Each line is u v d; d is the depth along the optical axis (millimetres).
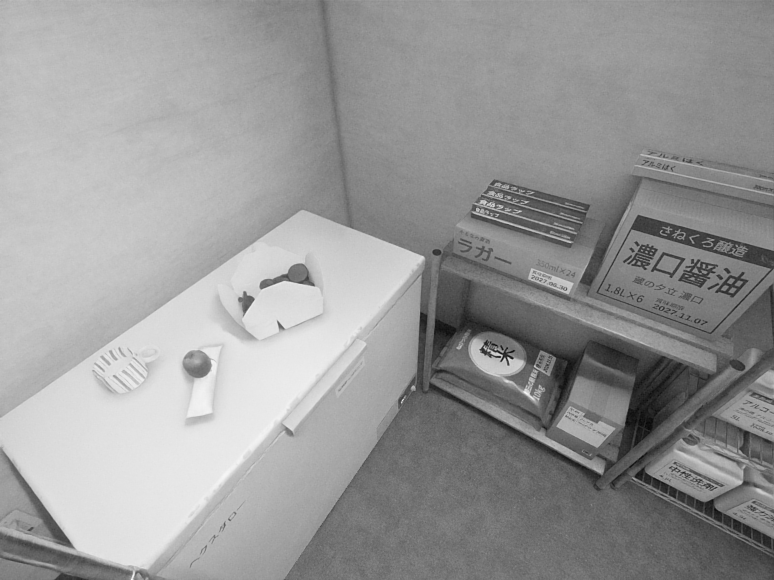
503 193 1213
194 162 1159
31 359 991
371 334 1135
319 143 1586
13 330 933
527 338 1788
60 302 997
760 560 1345
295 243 1336
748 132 917
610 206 1205
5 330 920
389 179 1663
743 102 890
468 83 1219
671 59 915
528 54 1076
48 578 1287
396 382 1541
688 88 929
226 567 929
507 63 1120
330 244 1326
